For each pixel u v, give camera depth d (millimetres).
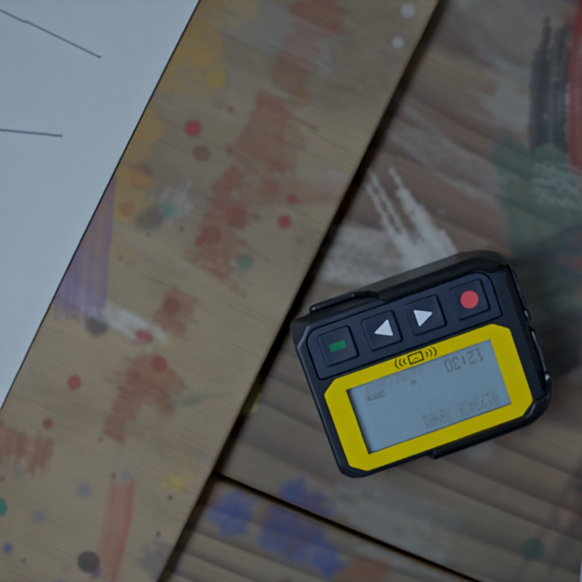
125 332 463
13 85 452
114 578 473
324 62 454
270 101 455
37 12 450
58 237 458
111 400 466
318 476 479
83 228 458
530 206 469
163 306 462
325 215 460
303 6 452
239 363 465
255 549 481
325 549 481
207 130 456
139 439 467
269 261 461
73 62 452
